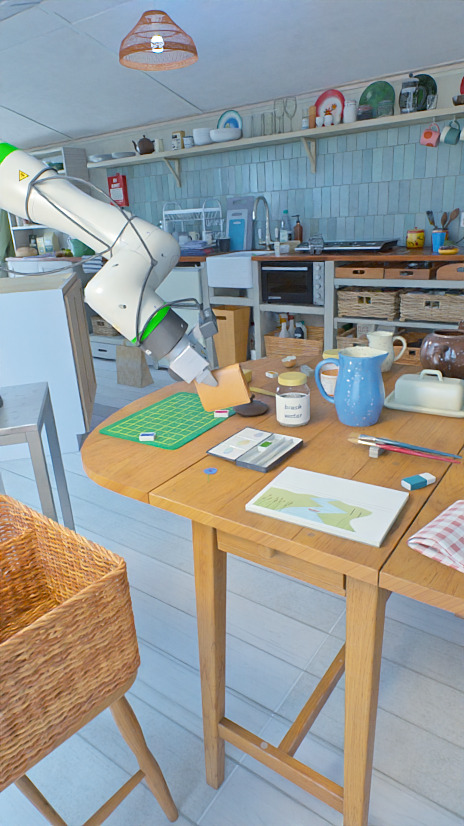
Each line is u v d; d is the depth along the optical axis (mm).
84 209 1043
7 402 1372
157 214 4578
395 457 962
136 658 920
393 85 3205
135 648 914
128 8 2772
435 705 1318
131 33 2471
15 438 1213
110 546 2044
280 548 755
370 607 782
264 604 1692
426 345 1294
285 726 1289
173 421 1191
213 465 976
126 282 972
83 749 1264
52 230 5391
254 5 2656
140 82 3607
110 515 2258
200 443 1074
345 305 3250
